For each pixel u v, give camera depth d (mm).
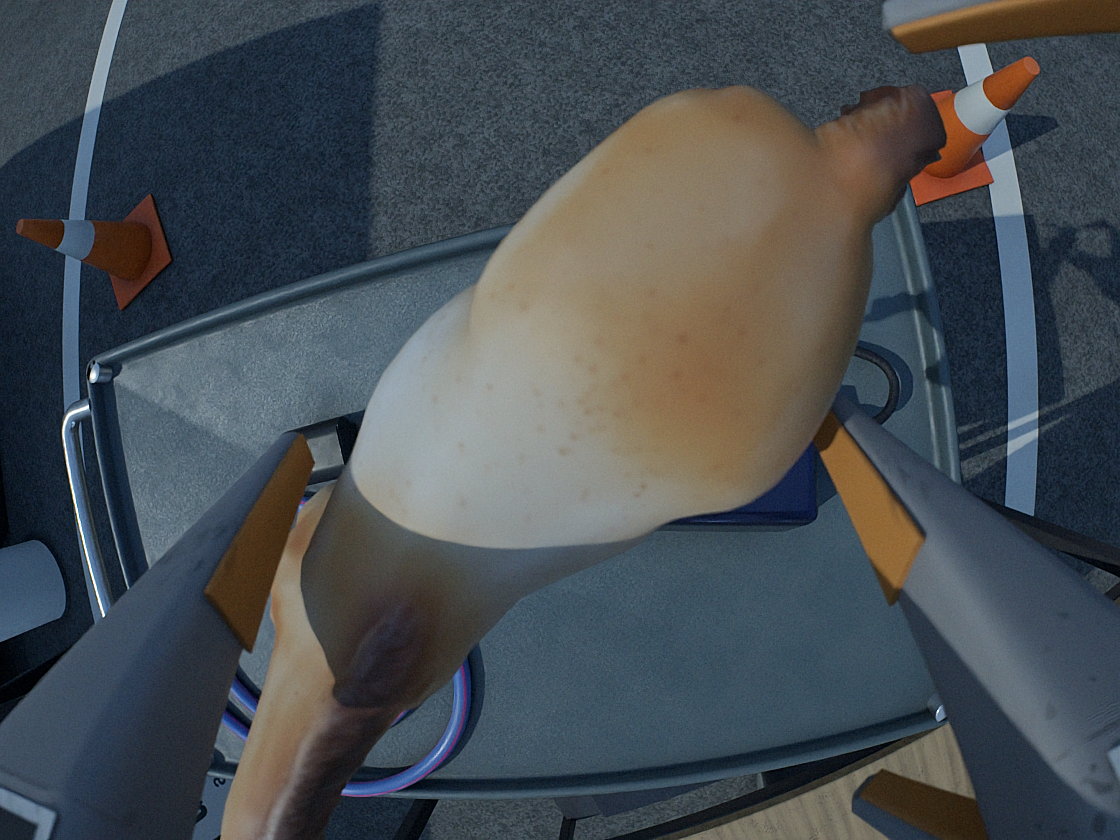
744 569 441
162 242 1393
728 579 443
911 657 427
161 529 507
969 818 56
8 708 683
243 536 74
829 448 88
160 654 55
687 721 453
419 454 78
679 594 448
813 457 367
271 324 477
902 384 417
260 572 77
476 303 71
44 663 931
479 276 452
